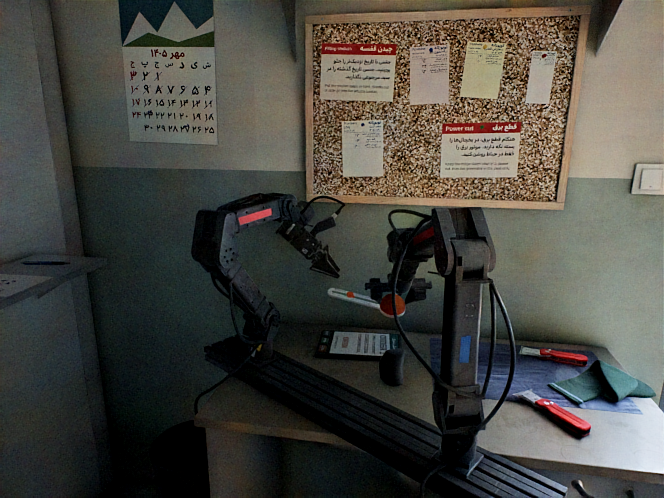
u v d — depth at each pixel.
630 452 0.911
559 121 1.223
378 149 1.323
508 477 0.787
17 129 1.304
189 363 1.642
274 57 1.322
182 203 1.489
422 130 1.290
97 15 1.382
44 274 1.194
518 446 0.926
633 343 1.348
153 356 1.661
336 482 1.660
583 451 0.913
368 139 1.320
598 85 1.196
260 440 1.393
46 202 1.421
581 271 1.322
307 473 1.672
